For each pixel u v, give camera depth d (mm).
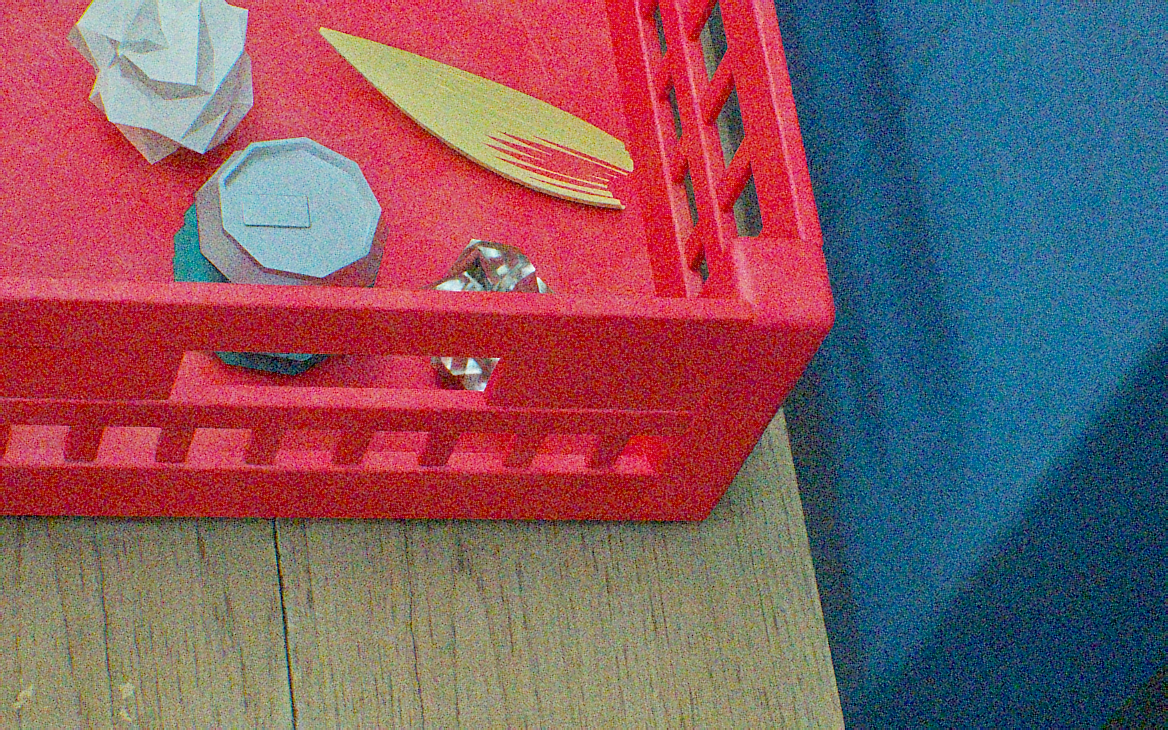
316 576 1055
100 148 1100
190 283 933
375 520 1072
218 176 1046
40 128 1097
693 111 1102
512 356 982
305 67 1142
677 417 1031
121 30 1074
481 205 1133
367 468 1033
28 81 1106
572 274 1129
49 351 943
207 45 1073
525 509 1071
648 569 1093
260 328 947
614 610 1081
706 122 1097
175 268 1075
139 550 1042
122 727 1008
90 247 1078
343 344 961
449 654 1054
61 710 1005
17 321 924
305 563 1056
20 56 1110
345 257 1039
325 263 1036
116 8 1078
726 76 1078
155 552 1043
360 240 1044
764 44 1042
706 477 1069
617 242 1142
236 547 1052
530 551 1083
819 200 1161
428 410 1004
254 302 936
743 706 1076
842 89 1143
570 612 1075
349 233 1045
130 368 958
